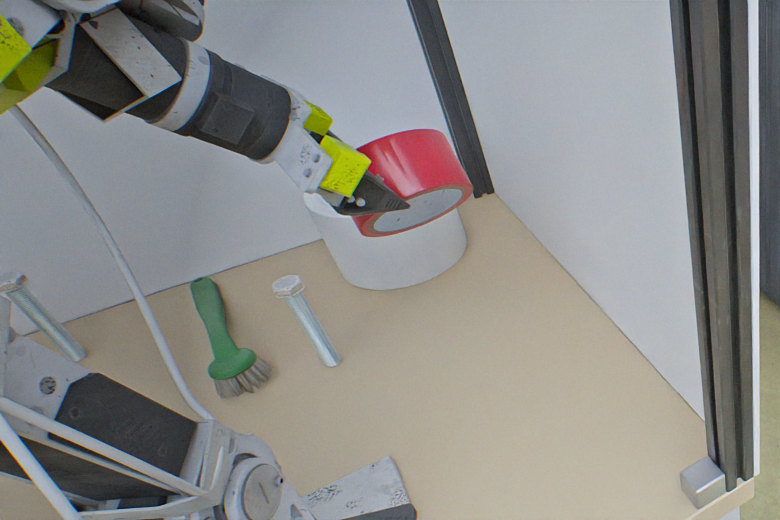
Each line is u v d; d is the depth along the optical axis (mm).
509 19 633
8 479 612
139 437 353
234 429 653
